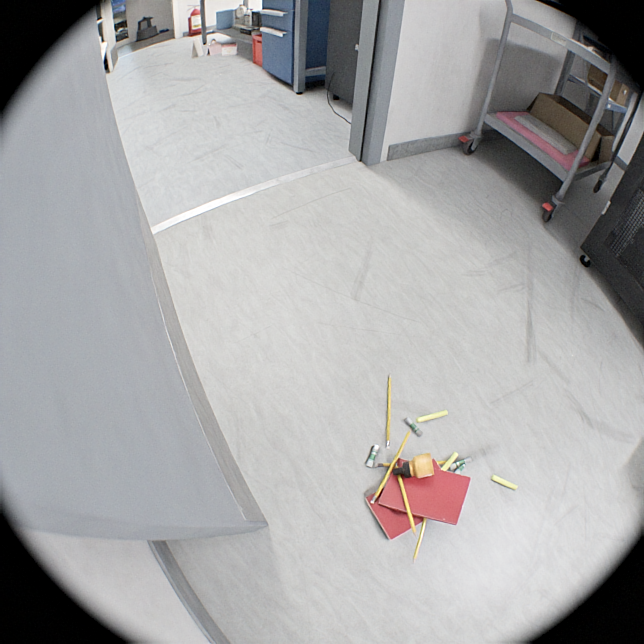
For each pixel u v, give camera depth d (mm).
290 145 1424
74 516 83
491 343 926
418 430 773
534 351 917
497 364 889
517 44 1115
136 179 1281
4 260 92
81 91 284
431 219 1194
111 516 107
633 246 858
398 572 592
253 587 557
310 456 741
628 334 973
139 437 201
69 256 185
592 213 1391
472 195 1307
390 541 636
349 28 1273
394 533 625
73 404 125
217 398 801
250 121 1563
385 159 1389
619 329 983
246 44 2694
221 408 788
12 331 89
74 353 150
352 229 1136
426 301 992
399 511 654
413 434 779
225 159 1351
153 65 2467
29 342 102
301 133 1493
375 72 1019
